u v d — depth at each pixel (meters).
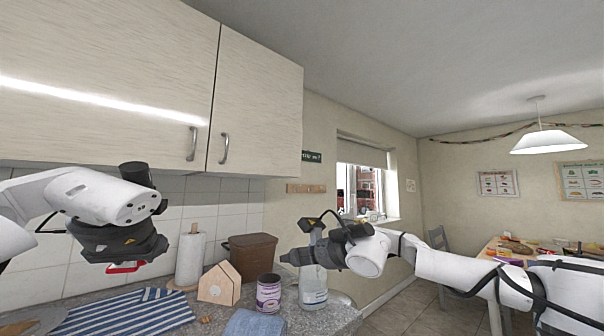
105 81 0.472
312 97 1.434
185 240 0.687
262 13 0.799
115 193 0.222
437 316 1.566
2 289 0.532
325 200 1.405
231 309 0.560
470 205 2.200
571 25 0.831
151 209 0.263
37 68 0.407
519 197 1.923
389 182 2.268
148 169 0.284
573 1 0.726
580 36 0.889
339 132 1.697
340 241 0.408
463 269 0.286
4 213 0.193
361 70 1.174
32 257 0.569
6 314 0.523
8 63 0.384
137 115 0.504
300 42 0.956
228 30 0.696
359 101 1.594
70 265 0.613
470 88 1.361
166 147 0.538
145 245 0.320
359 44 0.962
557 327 0.217
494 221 2.037
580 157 1.681
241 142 0.682
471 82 1.285
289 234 1.171
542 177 1.827
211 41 0.652
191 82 0.597
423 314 1.589
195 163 0.580
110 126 0.469
